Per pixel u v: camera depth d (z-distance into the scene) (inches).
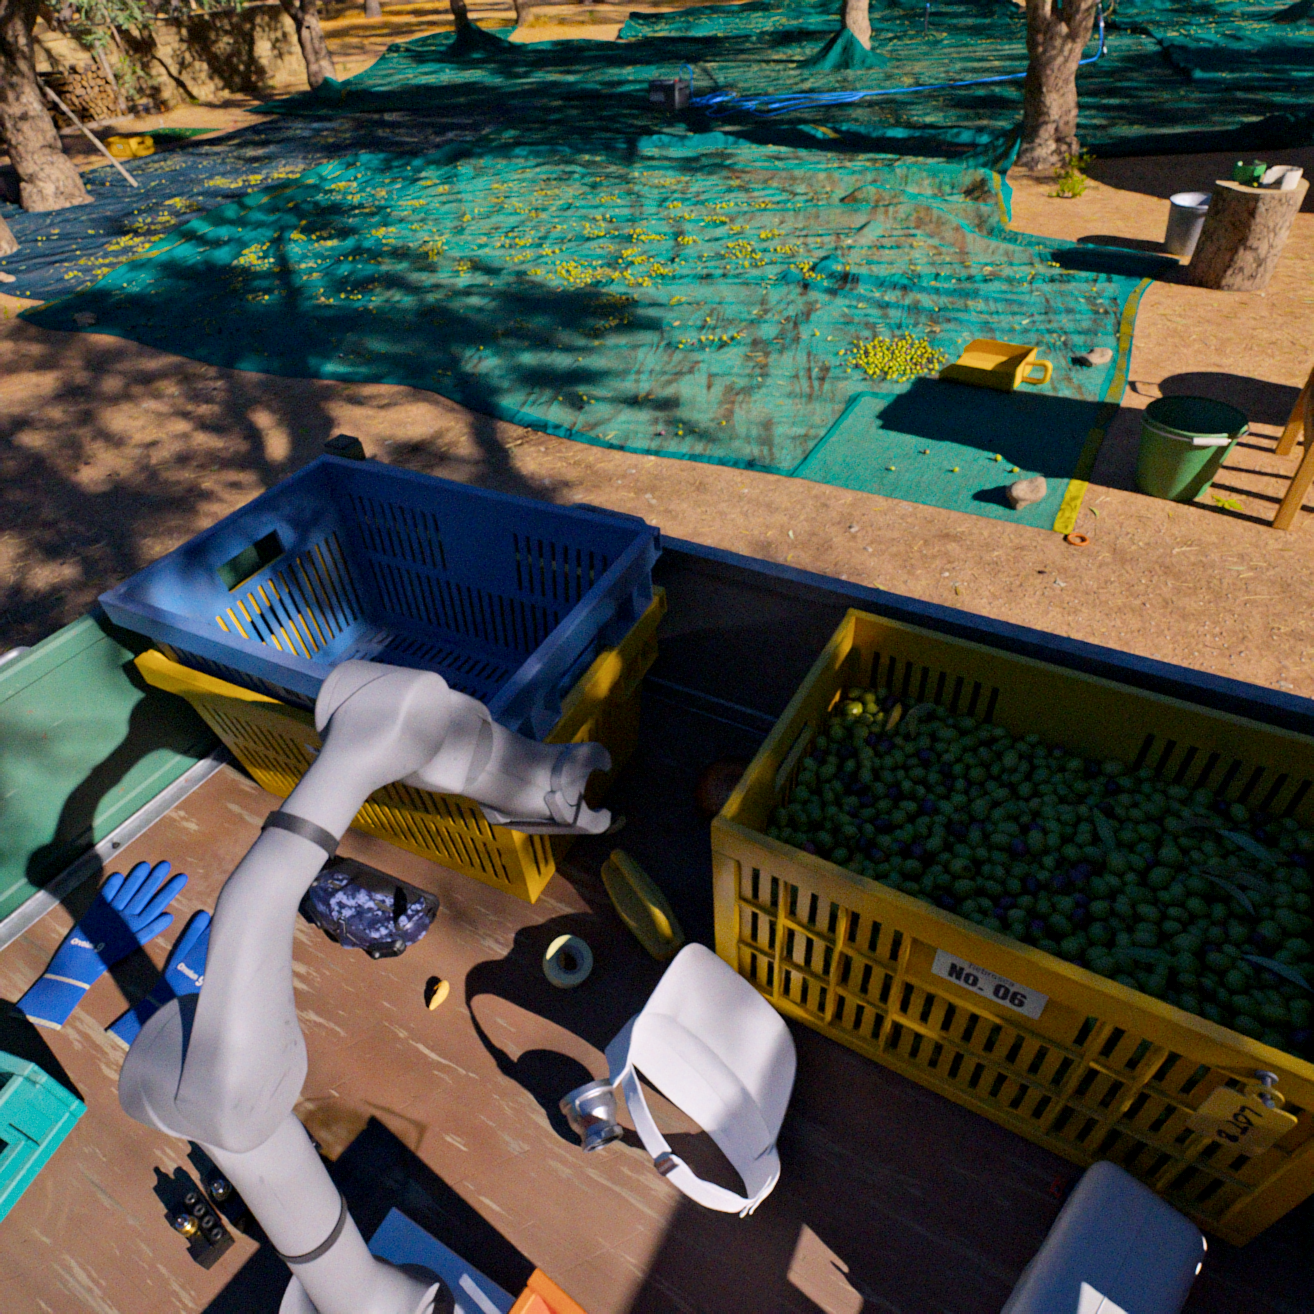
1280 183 155.73
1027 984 26.64
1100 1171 27.41
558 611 45.87
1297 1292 28.50
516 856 38.36
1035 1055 30.01
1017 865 32.67
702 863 43.15
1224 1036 23.71
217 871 44.82
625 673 43.40
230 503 125.90
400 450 135.39
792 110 348.31
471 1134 34.05
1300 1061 23.08
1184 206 174.59
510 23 821.50
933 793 35.77
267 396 156.21
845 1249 30.27
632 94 410.93
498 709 31.64
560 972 37.86
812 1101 34.13
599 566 42.77
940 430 128.01
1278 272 169.24
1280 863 32.10
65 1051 37.84
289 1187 19.98
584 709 37.87
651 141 308.59
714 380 147.38
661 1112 34.20
